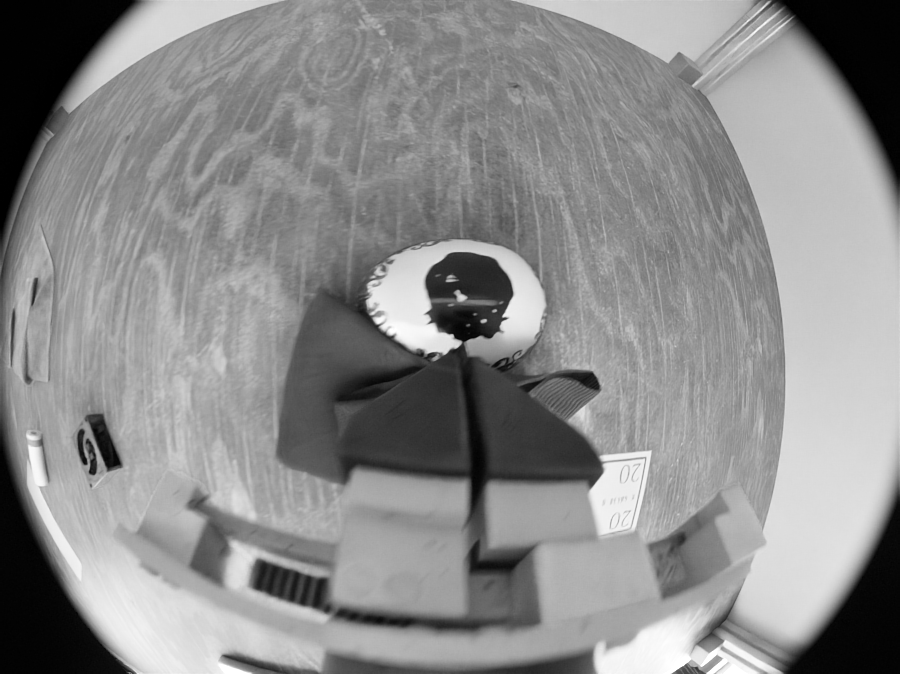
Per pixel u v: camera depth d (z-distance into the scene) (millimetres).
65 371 106
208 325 145
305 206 162
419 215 173
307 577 56
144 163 137
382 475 56
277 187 159
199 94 149
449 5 203
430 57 188
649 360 192
